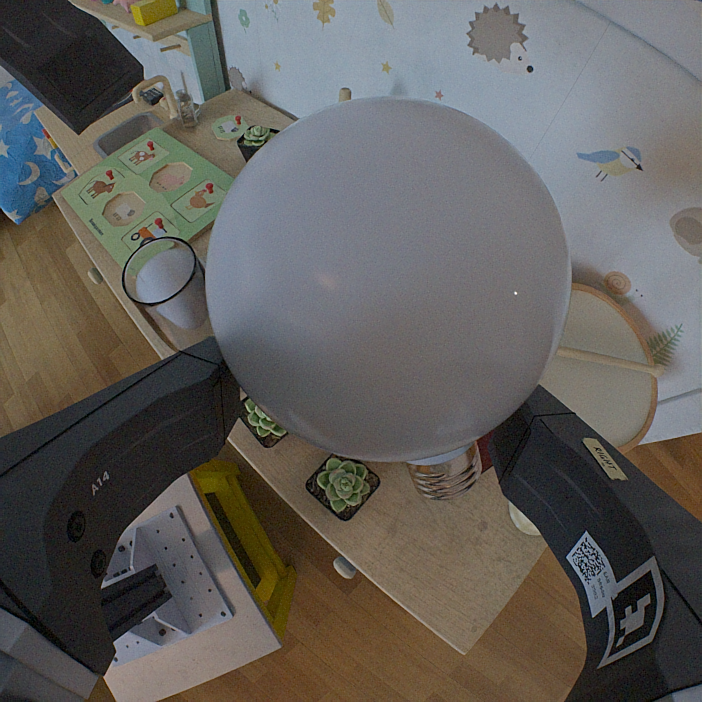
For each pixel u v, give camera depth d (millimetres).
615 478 59
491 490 371
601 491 59
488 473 379
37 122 971
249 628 435
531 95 298
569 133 298
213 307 68
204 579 449
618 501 54
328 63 449
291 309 53
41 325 1054
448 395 55
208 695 694
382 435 61
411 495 364
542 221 53
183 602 431
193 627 417
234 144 545
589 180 318
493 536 351
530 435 78
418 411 56
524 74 286
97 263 436
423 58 350
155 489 71
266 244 53
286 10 411
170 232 454
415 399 55
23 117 947
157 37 455
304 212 50
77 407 59
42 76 57
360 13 349
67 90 62
